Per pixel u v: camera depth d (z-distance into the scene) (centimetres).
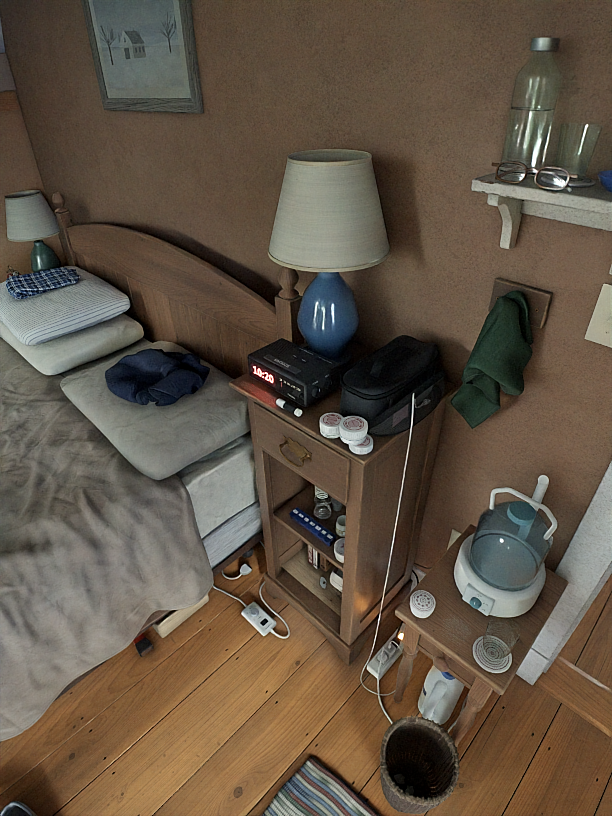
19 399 164.4
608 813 117.1
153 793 124.7
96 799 123.4
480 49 80.4
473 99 85.2
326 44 100.4
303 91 110.1
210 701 144.3
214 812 121.2
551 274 89.8
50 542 111.8
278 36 107.8
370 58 95.1
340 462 103.4
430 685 129.1
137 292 195.7
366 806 120.8
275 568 161.8
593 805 118.8
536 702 140.8
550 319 93.8
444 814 119.3
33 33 186.6
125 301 187.6
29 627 102.6
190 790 125.3
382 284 120.1
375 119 100.8
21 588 103.9
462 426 122.3
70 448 140.9
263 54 113.1
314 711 141.4
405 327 121.1
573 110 75.1
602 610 164.3
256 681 149.0
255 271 154.1
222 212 152.3
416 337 120.0
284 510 150.4
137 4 134.3
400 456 114.0
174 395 140.3
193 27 124.5
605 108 71.9
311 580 164.0
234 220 149.9
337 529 140.8
